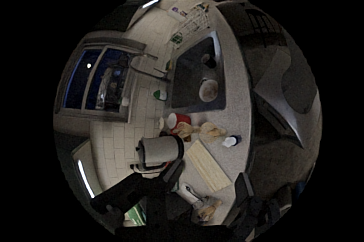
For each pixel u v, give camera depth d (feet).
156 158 1.278
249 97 0.827
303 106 0.417
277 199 1.055
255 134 2.905
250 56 2.904
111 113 1.639
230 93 1.003
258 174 2.501
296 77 0.325
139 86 1.834
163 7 1.533
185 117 1.408
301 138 0.509
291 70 0.386
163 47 2.160
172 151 1.435
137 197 0.171
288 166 1.535
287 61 0.568
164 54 2.216
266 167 2.319
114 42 1.243
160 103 2.246
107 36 0.870
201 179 1.210
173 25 2.288
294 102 0.577
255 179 2.536
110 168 1.332
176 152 1.481
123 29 1.091
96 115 1.362
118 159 1.500
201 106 1.333
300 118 0.552
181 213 0.987
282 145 1.973
